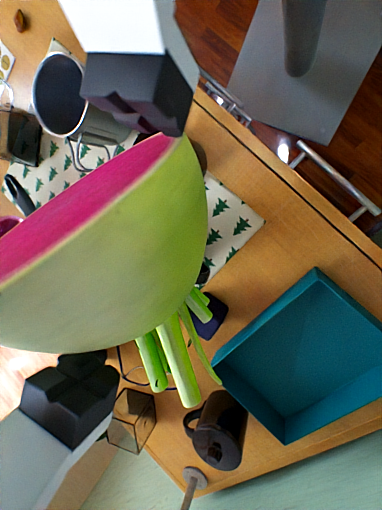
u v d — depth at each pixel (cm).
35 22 43.2
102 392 6.0
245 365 42.4
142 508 75.8
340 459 41.3
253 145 34.5
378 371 33.6
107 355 55.5
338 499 36.6
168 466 56.4
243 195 36.4
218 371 41.0
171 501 67.6
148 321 6.2
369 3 89.8
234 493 53.1
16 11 43.0
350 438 38.5
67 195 8.4
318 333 36.5
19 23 43.1
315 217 33.5
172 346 8.2
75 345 5.4
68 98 37.9
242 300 40.2
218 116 35.4
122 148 42.2
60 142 46.9
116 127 37.1
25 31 44.4
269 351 40.1
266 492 47.2
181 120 5.3
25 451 5.0
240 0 105.8
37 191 52.1
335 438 39.4
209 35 113.5
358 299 33.7
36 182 51.7
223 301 41.5
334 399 36.3
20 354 236.1
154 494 77.0
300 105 105.3
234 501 51.3
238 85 112.6
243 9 106.2
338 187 107.9
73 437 5.1
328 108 101.9
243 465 48.0
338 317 34.9
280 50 103.6
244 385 42.2
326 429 39.7
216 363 38.9
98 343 5.7
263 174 34.7
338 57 96.9
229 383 40.5
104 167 9.2
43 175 50.5
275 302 37.1
